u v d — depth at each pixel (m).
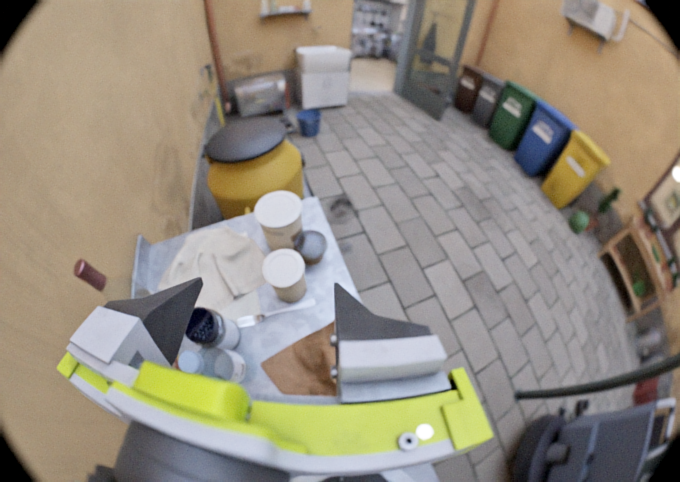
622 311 1.242
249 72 2.286
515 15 1.537
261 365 0.389
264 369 0.384
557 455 0.447
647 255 0.867
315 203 0.641
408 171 2.086
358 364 0.066
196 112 1.278
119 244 0.409
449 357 1.179
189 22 0.898
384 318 0.092
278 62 2.315
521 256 1.621
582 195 2.044
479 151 2.513
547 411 0.866
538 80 1.992
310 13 1.811
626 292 1.365
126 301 0.080
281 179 0.885
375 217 1.736
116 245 0.395
